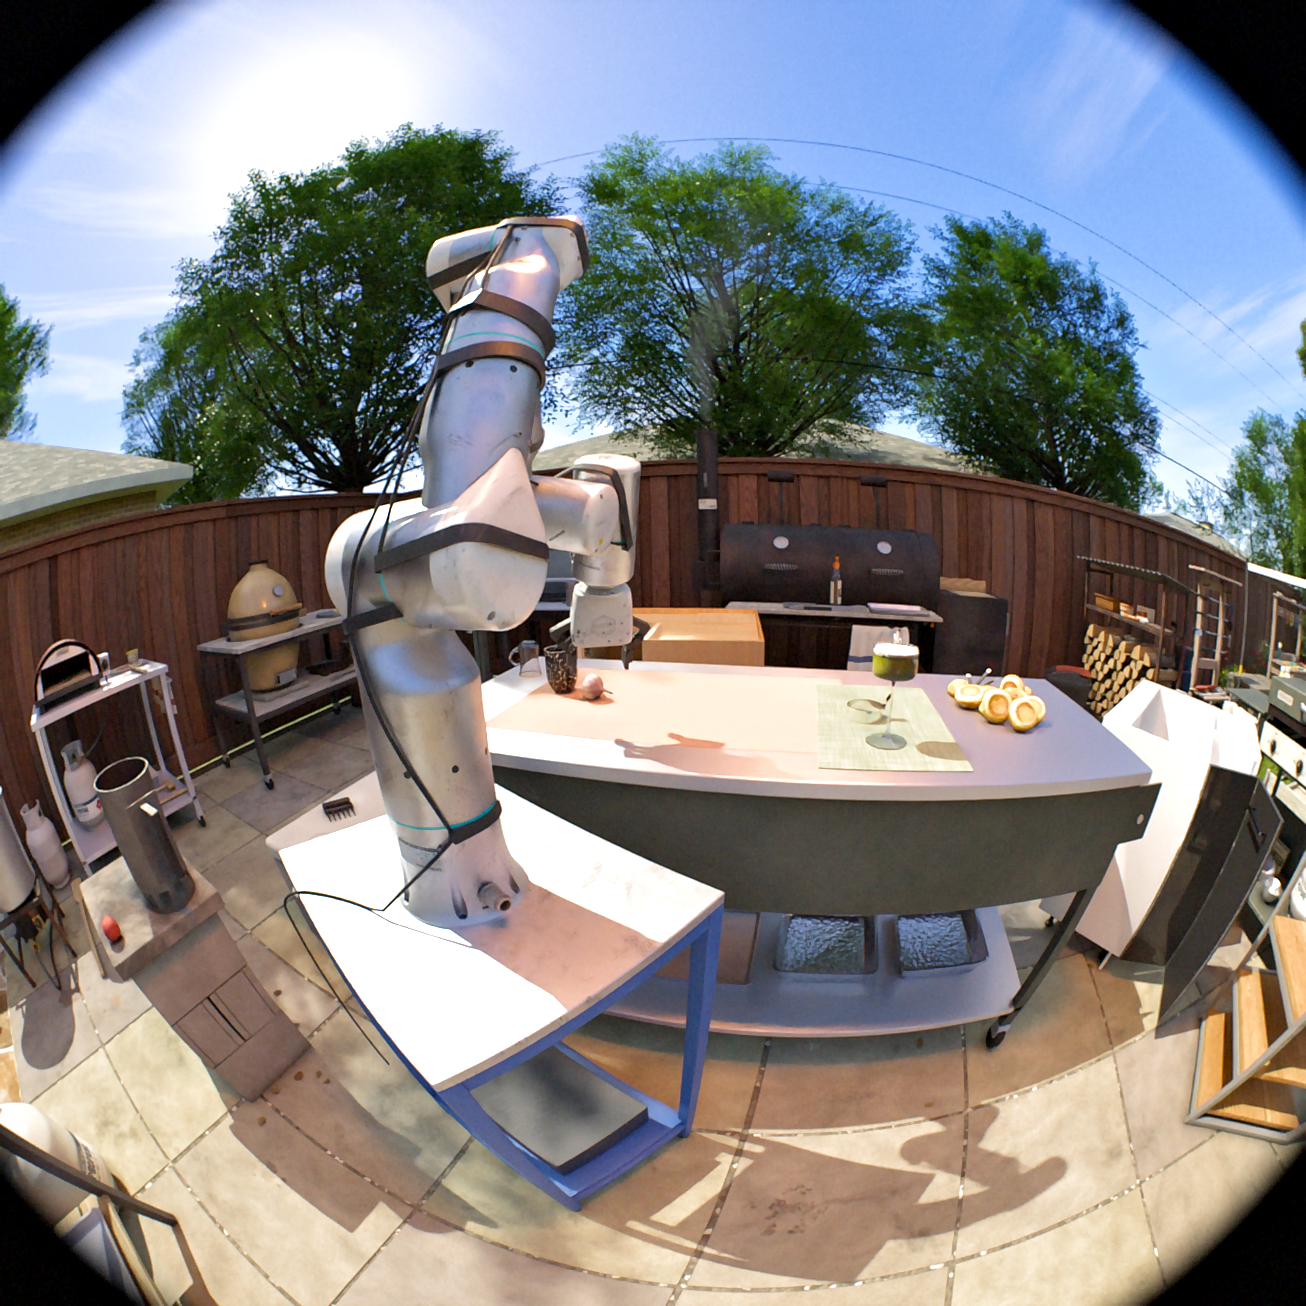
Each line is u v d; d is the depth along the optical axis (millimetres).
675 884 553
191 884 674
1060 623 3246
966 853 691
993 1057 706
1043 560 3188
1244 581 1885
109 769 546
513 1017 349
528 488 411
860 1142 598
